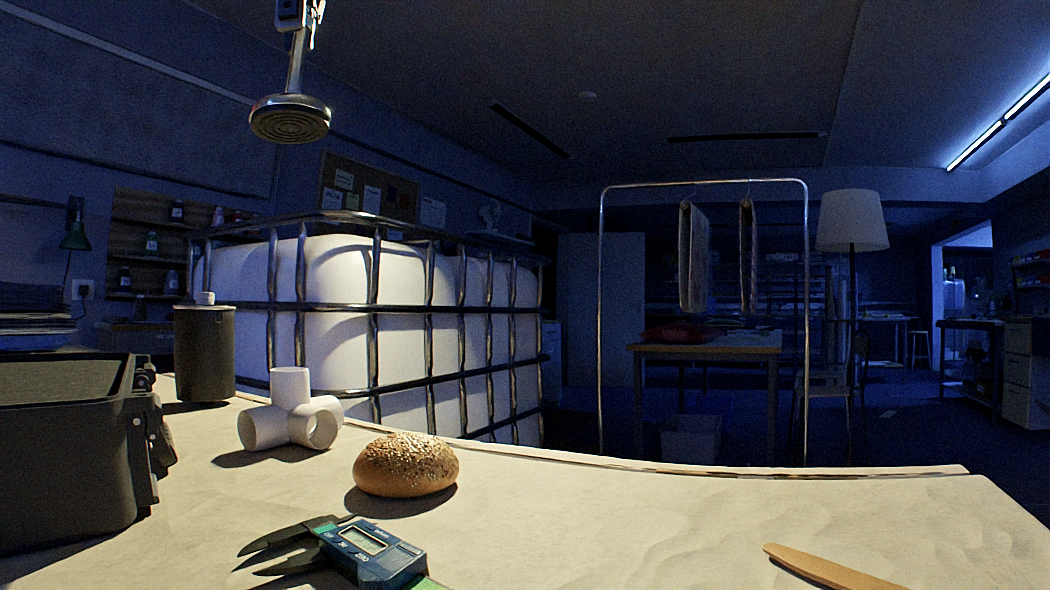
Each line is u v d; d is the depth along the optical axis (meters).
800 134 3.373
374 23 1.685
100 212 0.954
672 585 0.186
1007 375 3.184
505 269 1.715
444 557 0.187
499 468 0.326
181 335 0.330
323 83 1.995
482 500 0.262
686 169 4.408
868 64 2.342
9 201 0.611
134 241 1.097
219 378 0.361
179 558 0.120
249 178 1.629
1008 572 0.174
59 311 0.668
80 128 0.826
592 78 2.530
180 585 0.105
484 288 1.544
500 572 0.183
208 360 0.350
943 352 4.697
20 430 0.085
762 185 4.332
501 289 1.633
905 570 0.190
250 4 1.289
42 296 0.605
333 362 0.902
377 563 0.148
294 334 0.859
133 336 0.984
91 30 0.784
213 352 0.356
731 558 0.212
